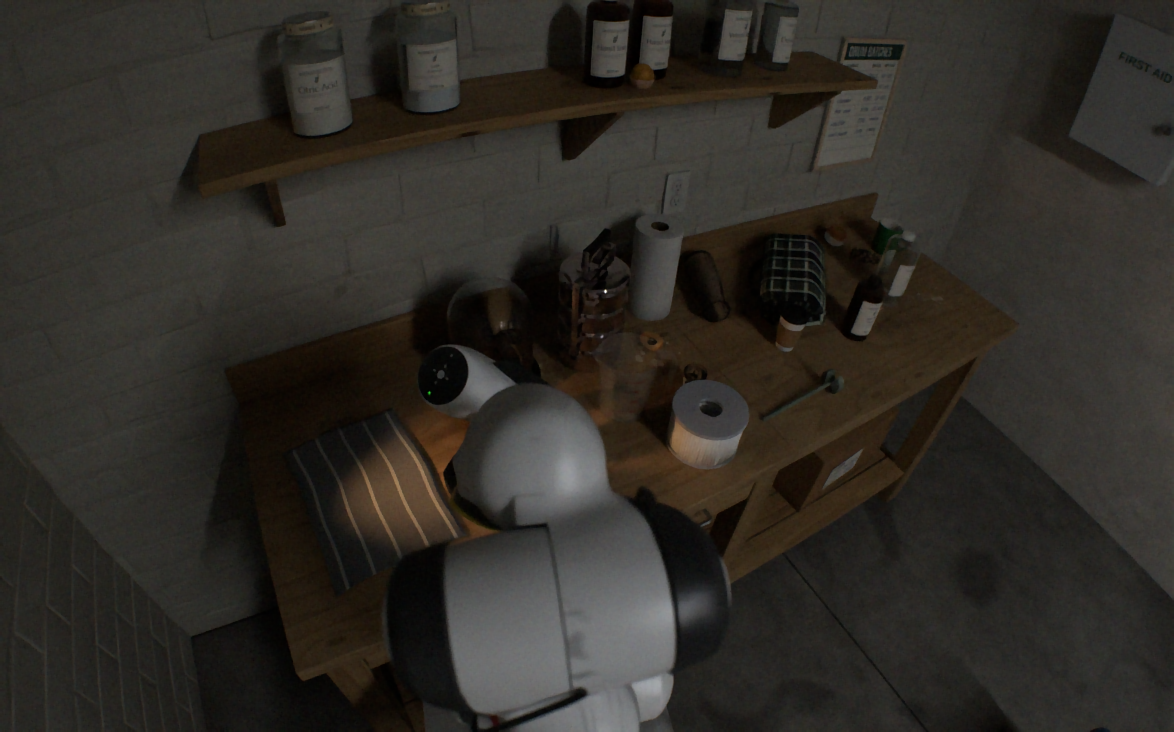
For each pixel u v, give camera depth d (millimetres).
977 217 2269
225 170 780
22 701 729
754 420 1260
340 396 1266
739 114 1434
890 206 2020
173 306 1048
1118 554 1936
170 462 1254
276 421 1205
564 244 1434
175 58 797
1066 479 2168
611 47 983
